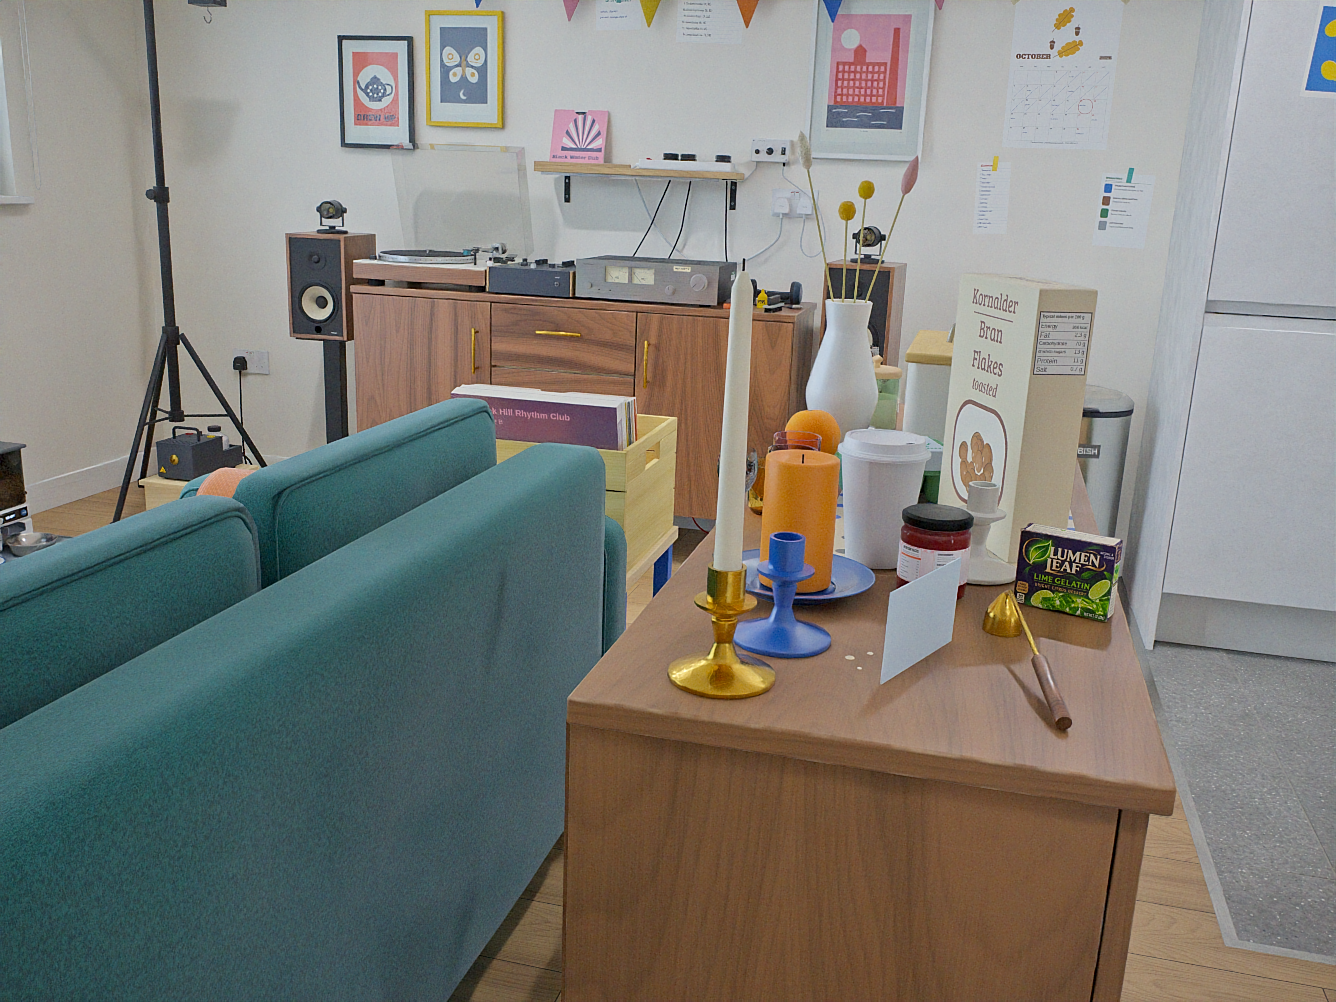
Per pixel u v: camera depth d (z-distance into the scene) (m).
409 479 1.590
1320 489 2.978
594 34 3.813
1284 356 2.926
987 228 3.651
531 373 3.637
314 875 1.115
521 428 2.160
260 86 4.147
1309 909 2.030
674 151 3.837
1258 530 3.038
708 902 0.898
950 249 3.694
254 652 1.037
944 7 3.534
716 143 3.798
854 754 0.828
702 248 3.889
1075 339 1.180
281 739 1.037
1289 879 2.118
